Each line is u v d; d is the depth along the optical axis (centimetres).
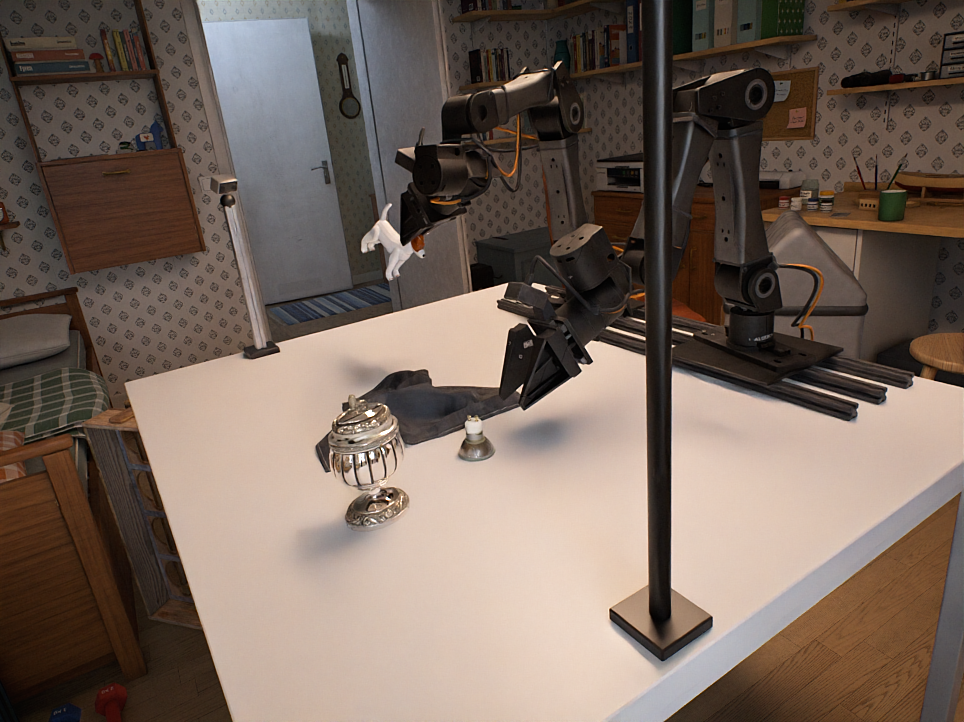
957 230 197.3
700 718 134.0
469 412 92.1
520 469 78.9
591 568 60.6
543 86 106.7
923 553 173.2
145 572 175.4
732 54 316.2
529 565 61.9
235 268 346.4
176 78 311.1
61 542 143.7
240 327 355.4
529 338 87.8
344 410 98.8
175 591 181.7
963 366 177.5
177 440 97.0
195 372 125.8
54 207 276.7
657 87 38.6
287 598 61.0
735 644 53.0
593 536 65.1
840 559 60.0
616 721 46.2
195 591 63.3
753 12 273.8
